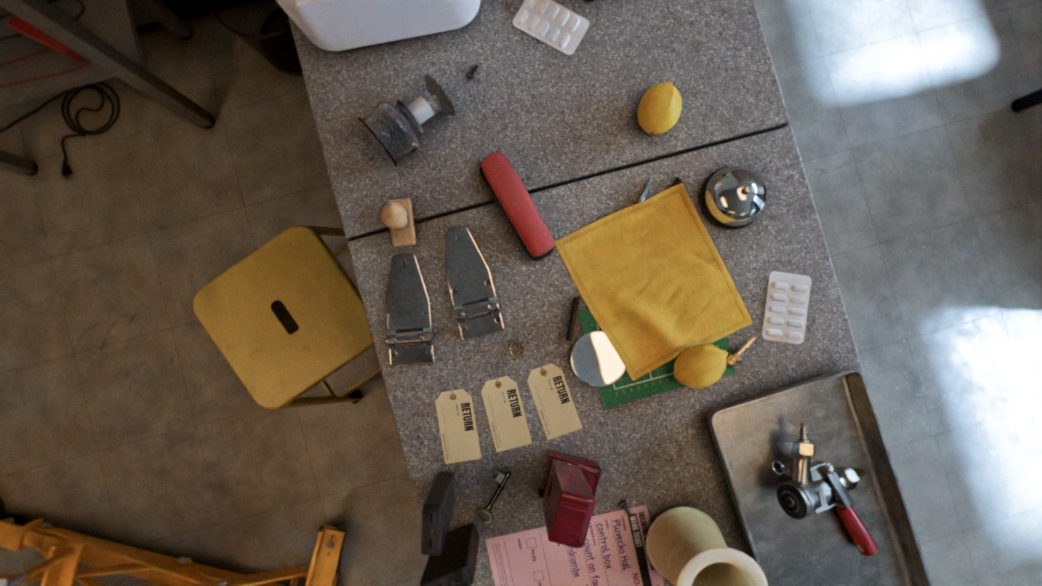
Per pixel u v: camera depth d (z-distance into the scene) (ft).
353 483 5.495
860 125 5.673
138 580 5.441
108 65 4.190
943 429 5.561
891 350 5.588
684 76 2.503
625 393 2.438
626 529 2.423
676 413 2.445
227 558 5.456
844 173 5.653
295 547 5.466
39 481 5.469
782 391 2.323
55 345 5.522
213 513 5.472
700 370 2.275
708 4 2.517
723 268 2.467
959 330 5.601
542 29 2.482
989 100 5.694
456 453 2.430
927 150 5.669
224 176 5.600
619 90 2.498
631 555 2.418
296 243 3.446
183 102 5.069
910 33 5.714
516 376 2.446
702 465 2.438
